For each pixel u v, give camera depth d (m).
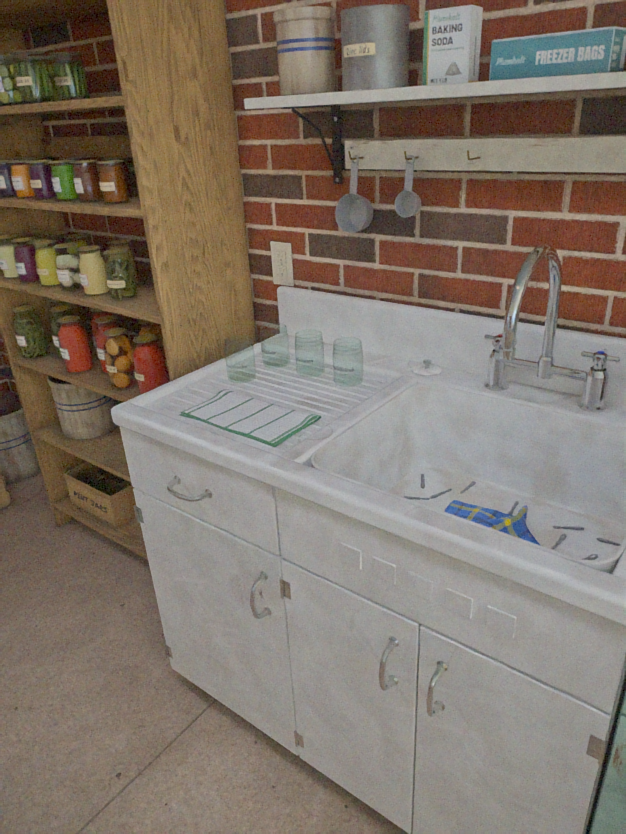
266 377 1.509
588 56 0.970
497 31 1.160
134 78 1.352
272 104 1.285
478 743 1.060
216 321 1.721
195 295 1.638
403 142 1.336
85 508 2.414
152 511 1.449
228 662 1.509
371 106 1.372
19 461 2.856
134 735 1.669
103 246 2.170
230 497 1.231
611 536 1.201
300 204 1.588
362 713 1.241
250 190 1.669
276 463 1.110
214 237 1.642
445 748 1.121
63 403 2.207
